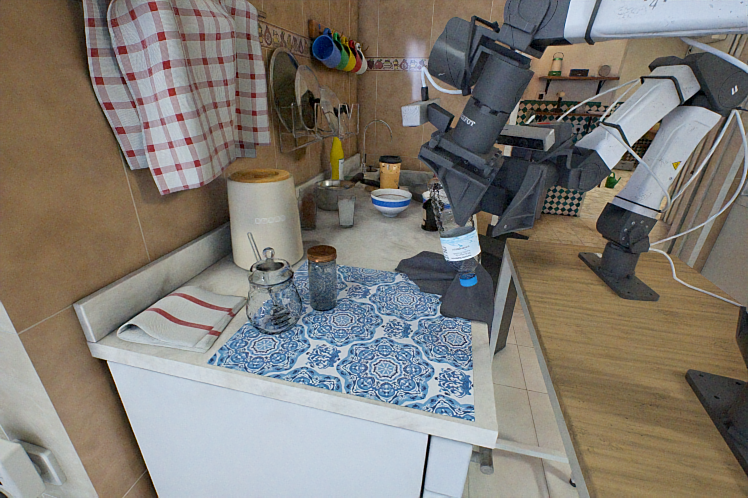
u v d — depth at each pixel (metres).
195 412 0.547
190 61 0.561
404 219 1.103
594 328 0.574
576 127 3.665
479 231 1.885
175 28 0.505
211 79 0.598
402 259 0.835
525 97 3.676
